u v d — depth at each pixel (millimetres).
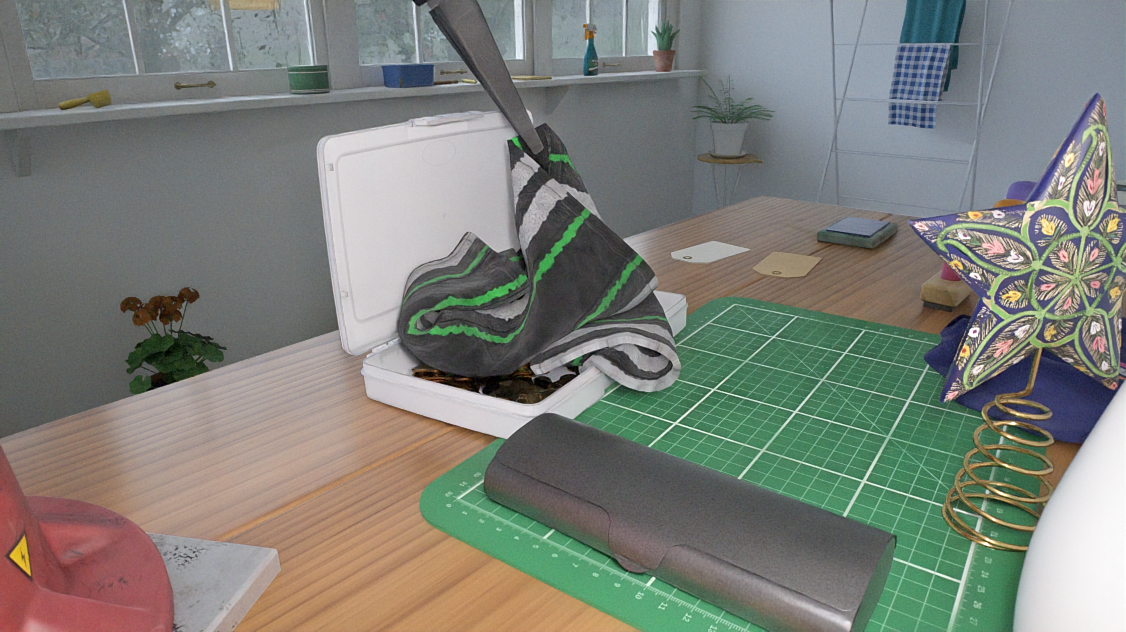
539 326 417
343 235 417
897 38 3312
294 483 349
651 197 3984
